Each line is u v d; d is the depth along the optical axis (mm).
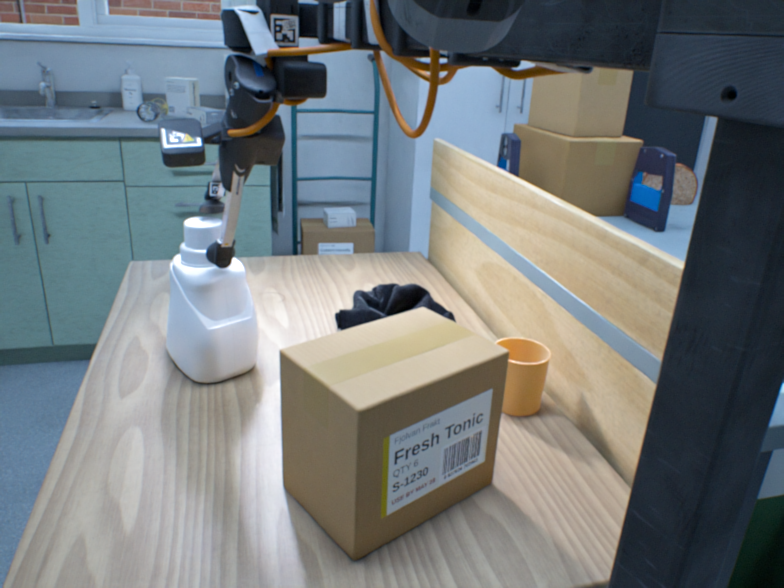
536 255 964
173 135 692
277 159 748
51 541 608
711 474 259
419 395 587
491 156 2597
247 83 646
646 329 711
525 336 1014
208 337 863
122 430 783
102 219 2170
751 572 1294
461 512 679
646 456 286
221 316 875
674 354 265
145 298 1167
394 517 624
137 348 985
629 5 301
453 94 2458
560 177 1229
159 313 1109
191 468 723
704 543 277
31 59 2428
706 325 250
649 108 3206
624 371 756
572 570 611
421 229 2638
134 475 706
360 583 583
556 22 345
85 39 2435
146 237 2232
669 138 3303
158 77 2569
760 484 637
